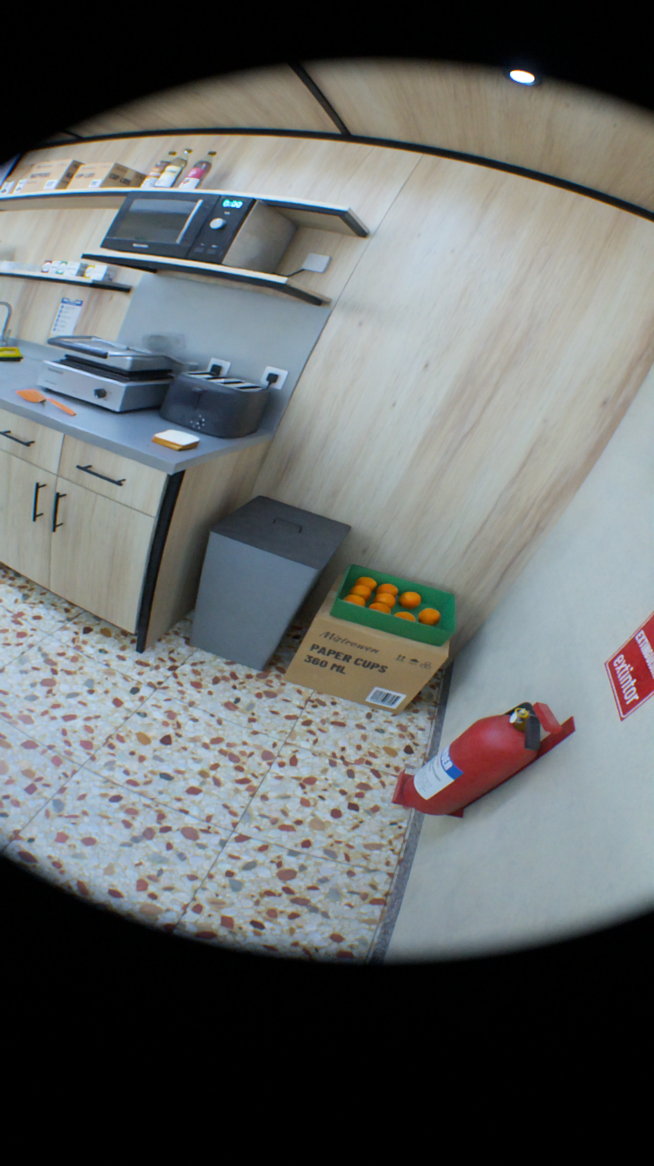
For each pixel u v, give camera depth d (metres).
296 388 1.691
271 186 1.382
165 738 1.215
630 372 1.457
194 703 1.408
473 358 1.544
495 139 1.014
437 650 1.550
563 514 1.691
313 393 1.688
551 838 0.584
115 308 1.676
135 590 1.388
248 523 1.552
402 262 1.449
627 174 0.959
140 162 1.372
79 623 1.545
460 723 1.422
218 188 1.406
